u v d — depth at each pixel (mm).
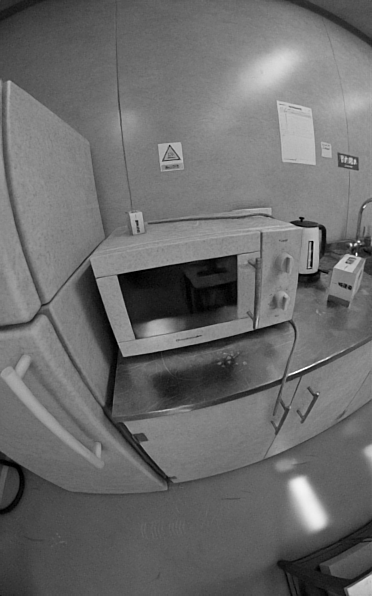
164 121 638
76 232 442
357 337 430
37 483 589
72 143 419
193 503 615
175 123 649
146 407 349
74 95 513
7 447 350
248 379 390
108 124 600
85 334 405
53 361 259
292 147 760
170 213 790
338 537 278
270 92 639
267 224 461
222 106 646
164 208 778
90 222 560
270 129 714
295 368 393
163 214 786
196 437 456
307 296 646
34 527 332
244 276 439
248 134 712
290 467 710
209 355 468
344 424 832
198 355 472
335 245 997
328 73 601
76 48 409
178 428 417
